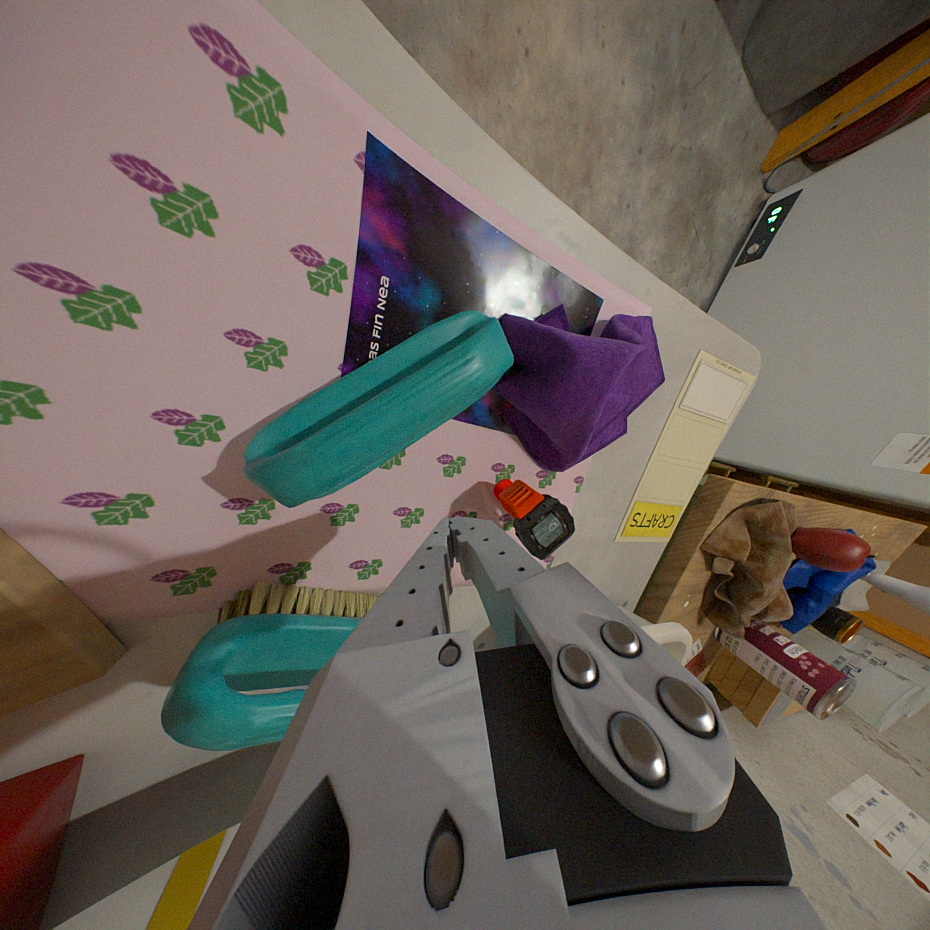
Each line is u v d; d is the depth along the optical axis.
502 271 0.186
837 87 1.052
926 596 0.579
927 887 0.447
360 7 0.134
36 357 0.131
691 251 1.127
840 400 0.886
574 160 0.856
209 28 0.123
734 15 0.914
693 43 0.892
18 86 0.115
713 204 1.093
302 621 0.175
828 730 0.620
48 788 0.181
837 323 0.923
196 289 0.138
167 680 0.195
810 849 0.423
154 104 0.123
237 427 0.160
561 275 0.203
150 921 0.157
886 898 0.416
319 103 0.136
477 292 0.184
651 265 1.078
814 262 0.996
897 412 0.813
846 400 0.877
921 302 0.827
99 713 0.188
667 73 0.887
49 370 0.133
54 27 0.115
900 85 0.915
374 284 0.161
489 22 0.705
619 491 0.316
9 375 0.131
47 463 0.142
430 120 0.151
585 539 0.322
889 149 0.944
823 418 0.904
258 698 0.146
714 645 0.544
